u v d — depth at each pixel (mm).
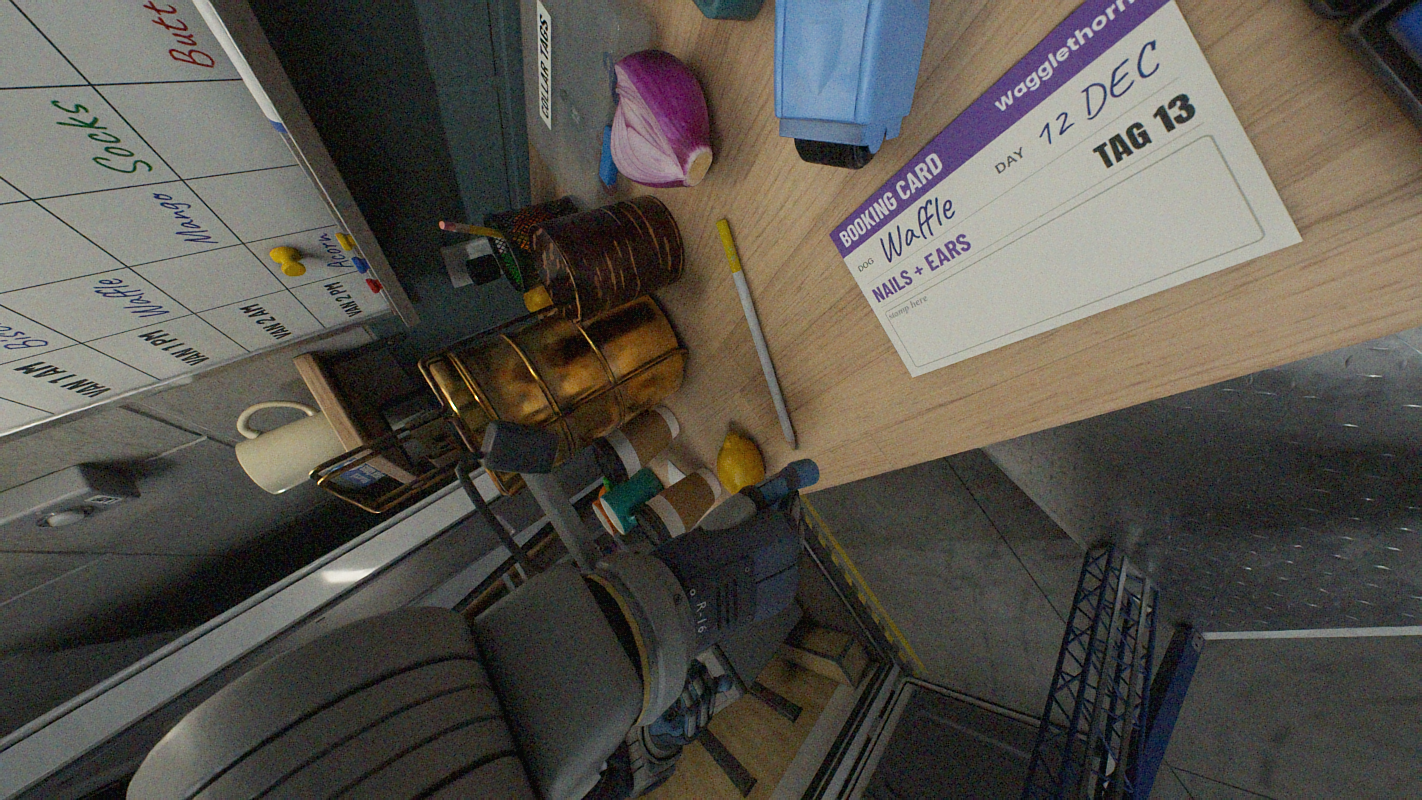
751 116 233
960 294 192
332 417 503
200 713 87
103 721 546
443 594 1544
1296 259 119
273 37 279
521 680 125
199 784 80
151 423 461
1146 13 117
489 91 401
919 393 236
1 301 288
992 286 180
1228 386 621
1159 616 854
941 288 197
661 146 241
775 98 173
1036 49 137
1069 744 605
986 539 1314
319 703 91
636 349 377
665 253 327
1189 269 134
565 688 125
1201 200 126
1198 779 1154
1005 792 1377
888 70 148
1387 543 574
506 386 312
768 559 200
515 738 122
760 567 197
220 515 685
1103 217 144
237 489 657
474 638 135
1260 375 591
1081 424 795
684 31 240
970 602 1501
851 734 1923
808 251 248
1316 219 113
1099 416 766
